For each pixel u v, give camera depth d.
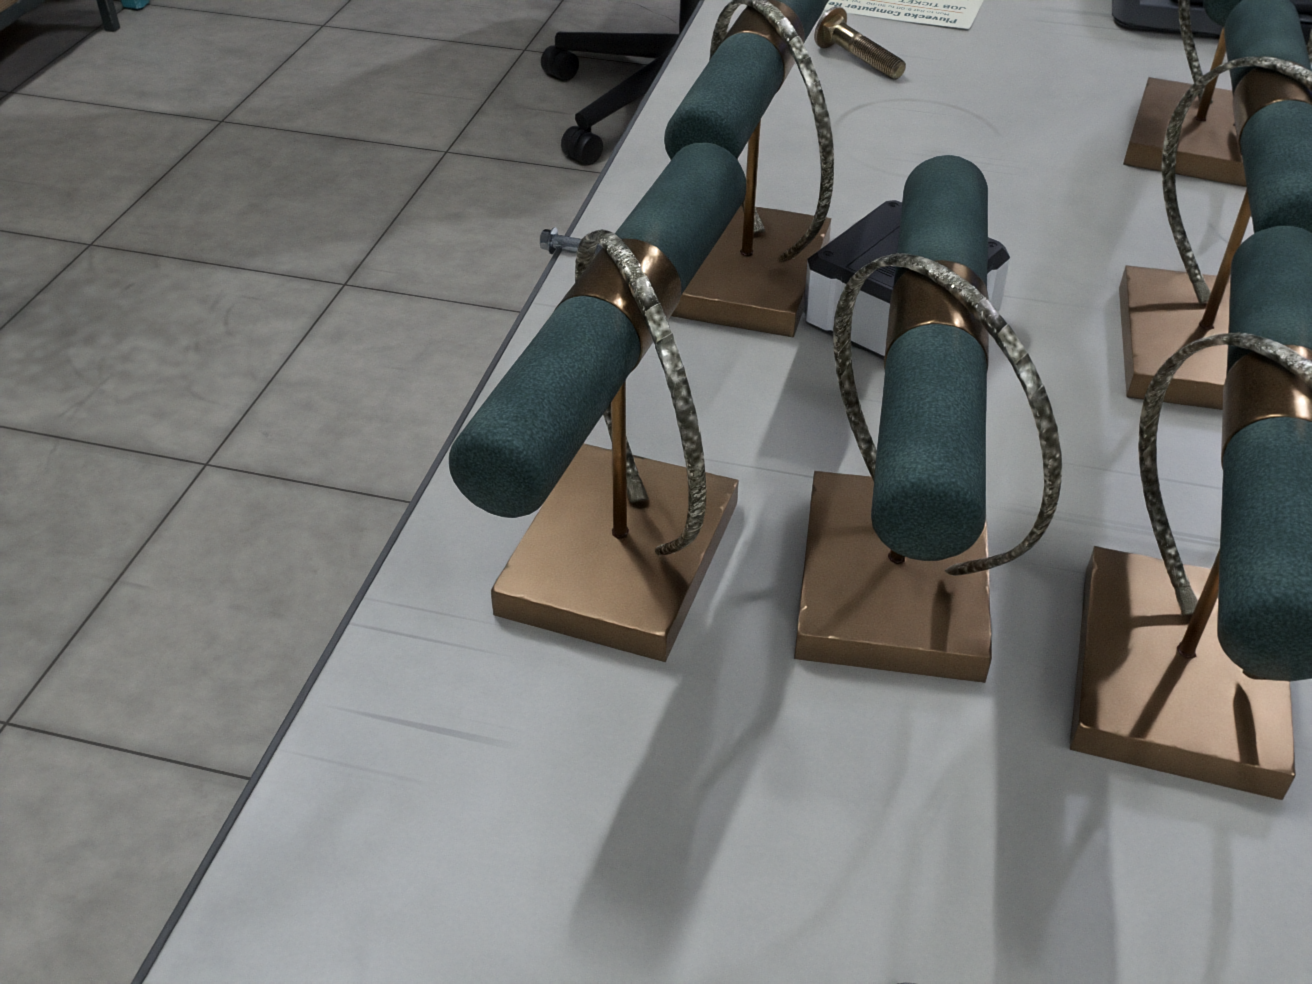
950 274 0.357
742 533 0.449
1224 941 0.340
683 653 0.410
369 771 0.377
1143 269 0.549
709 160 0.410
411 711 0.392
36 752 1.298
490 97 2.333
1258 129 0.439
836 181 0.624
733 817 0.366
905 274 0.372
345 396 1.710
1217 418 0.496
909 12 0.766
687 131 0.440
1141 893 0.350
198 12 2.588
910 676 0.404
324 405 1.697
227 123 2.254
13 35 2.503
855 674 0.404
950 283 0.355
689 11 2.175
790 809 0.368
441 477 0.469
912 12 0.766
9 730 1.317
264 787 0.373
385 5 2.620
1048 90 0.695
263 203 2.062
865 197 0.613
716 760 0.380
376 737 0.385
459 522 0.452
